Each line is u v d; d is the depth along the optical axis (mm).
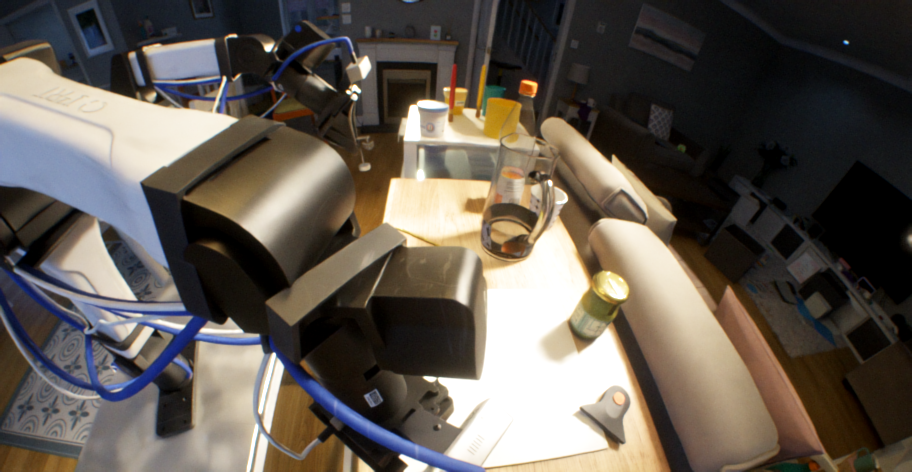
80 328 190
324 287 108
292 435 1028
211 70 302
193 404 344
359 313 121
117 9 1224
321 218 112
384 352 142
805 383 1550
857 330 1867
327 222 117
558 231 658
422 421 201
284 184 94
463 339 134
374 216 1919
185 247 79
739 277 2052
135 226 81
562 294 533
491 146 751
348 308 120
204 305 100
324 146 115
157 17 1703
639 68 2728
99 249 160
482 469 139
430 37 2308
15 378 764
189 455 308
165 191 65
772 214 2737
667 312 426
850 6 852
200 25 2377
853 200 1911
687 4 2048
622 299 392
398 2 2049
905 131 1252
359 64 363
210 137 87
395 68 2545
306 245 105
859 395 1445
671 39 2381
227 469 312
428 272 130
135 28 1507
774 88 2507
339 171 121
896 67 1048
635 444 376
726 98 2935
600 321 428
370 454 196
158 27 1775
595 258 648
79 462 246
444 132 767
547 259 589
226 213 76
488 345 441
